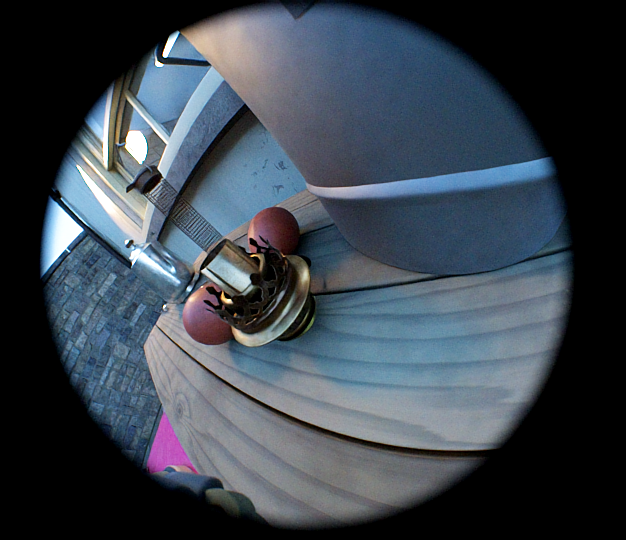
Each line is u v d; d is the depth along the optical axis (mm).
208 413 101
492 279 60
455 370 50
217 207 510
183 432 95
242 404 94
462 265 66
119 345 1128
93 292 1007
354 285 115
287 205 330
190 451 78
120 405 886
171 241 772
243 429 80
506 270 57
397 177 51
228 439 77
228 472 58
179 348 209
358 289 115
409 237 72
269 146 326
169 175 372
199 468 64
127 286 1362
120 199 629
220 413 96
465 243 56
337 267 136
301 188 403
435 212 53
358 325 94
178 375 161
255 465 59
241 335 89
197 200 499
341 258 140
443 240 61
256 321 75
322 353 94
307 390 83
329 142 55
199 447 79
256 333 82
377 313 92
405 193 52
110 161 493
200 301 118
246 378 110
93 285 1017
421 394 53
